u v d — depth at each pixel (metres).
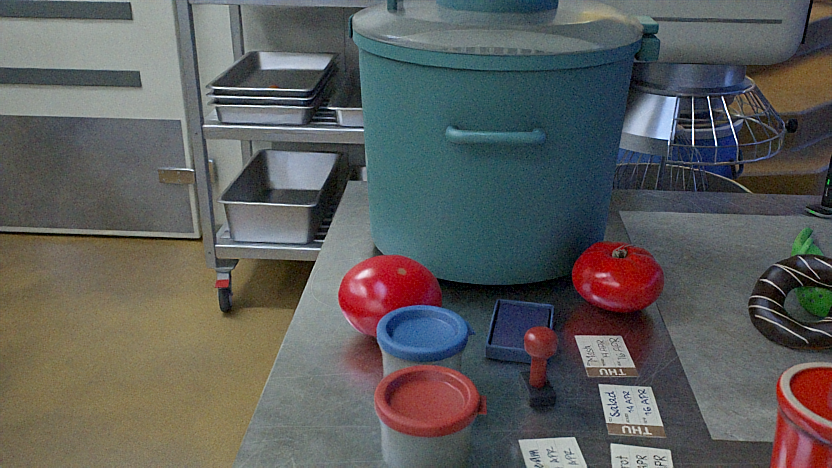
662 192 1.239
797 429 0.569
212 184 3.149
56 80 2.921
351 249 1.044
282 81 2.706
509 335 0.831
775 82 3.643
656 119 1.404
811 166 3.089
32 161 3.068
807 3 1.322
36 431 2.103
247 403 2.221
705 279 0.974
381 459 0.675
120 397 2.241
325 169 2.999
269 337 2.533
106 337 2.525
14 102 2.975
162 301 2.736
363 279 0.825
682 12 1.322
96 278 2.884
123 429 2.114
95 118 2.979
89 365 2.383
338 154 2.958
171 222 3.137
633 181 1.777
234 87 2.373
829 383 0.597
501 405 0.744
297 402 0.745
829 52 4.258
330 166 2.993
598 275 0.862
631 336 0.856
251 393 2.263
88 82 2.916
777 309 0.836
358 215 1.147
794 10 1.312
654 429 0.712
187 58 2.333
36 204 3.144
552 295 0.937
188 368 2.373
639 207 1.183
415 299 0.820
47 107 2.974
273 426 0.713
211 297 2.764
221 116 2.426
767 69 3.881
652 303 0.921
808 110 3.245
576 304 0.918
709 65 1.390
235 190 2.690
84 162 3.056
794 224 1.128
